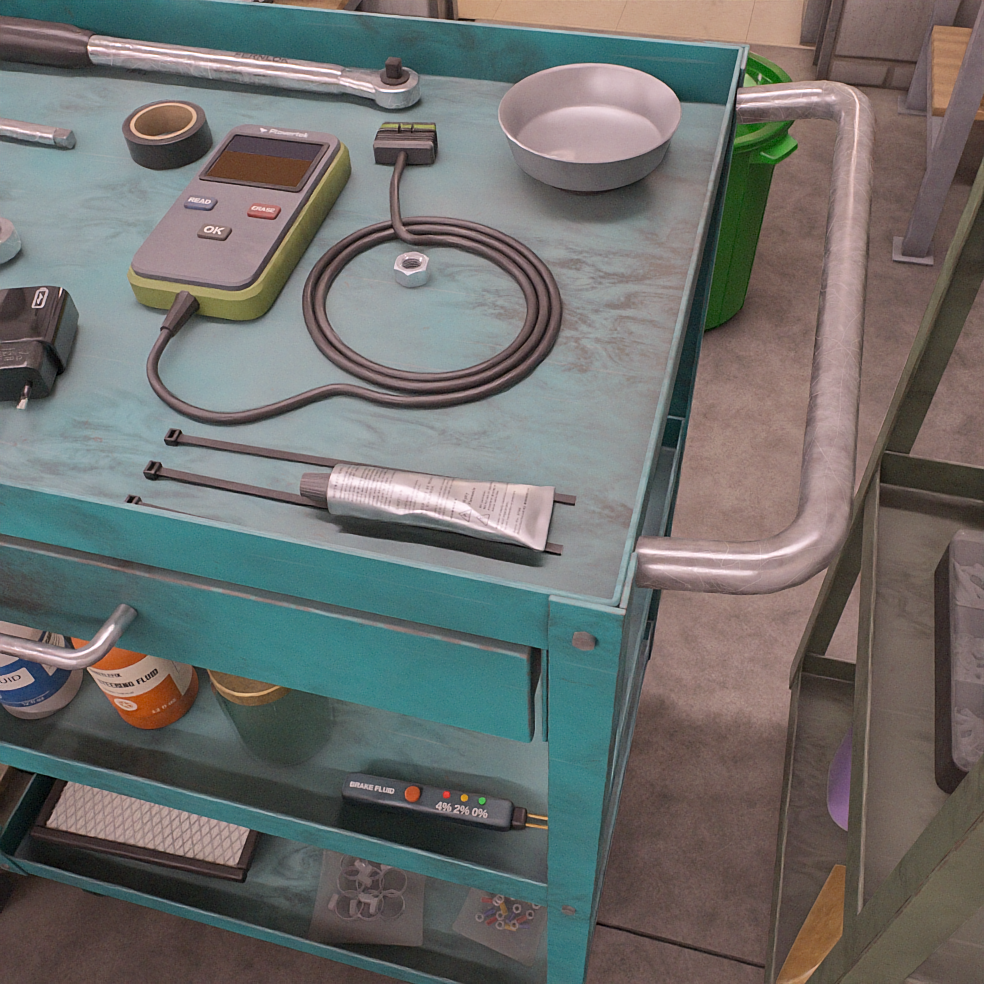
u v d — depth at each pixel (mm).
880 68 2166
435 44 699
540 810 733
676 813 1209
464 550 456
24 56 735
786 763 1093
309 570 427
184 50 710
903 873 540
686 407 905
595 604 387
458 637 436
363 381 527
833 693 1159
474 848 717
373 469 459
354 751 767
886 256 1844
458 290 570
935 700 767
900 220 1908
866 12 2088
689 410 869
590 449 491
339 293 573
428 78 717
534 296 556
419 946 1004
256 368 537
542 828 716
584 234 598
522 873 705
